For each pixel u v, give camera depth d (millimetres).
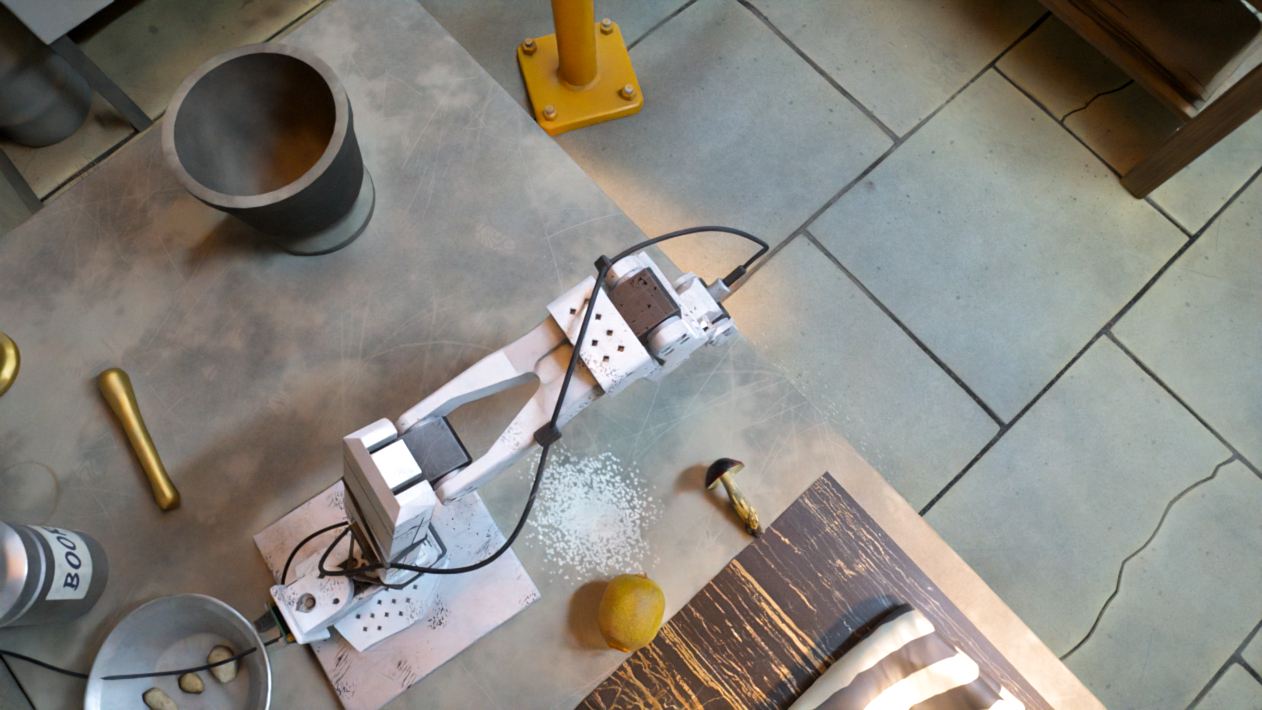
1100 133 1682
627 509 635
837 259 1607
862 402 1527
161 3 1779
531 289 685
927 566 622
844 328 1567
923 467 1493
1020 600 1430
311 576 541
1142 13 1497
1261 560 1444
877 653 582
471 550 618
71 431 653
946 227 1624
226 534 631
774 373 664
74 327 677
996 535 1461
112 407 642
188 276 689
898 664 577
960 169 1659
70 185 1659
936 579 619
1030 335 1561
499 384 412
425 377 664
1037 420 1517
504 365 409
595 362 393
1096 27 1540
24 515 635
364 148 722
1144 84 1518
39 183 1659
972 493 1482
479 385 409
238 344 673
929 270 1599
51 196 1653
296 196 570
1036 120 1691
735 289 1594
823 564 622
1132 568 1442
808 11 1764
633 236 698
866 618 611
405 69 744
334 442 650
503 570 614
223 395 661
